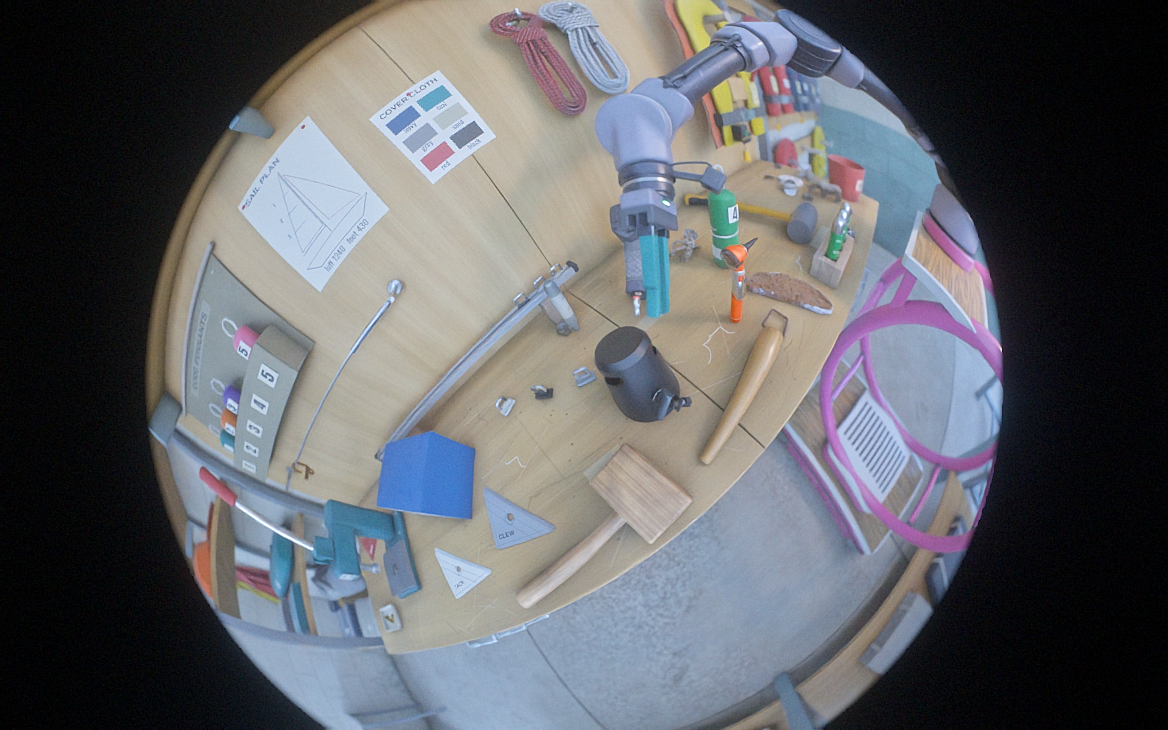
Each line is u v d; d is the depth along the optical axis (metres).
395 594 0.365
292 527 0.473
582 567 0.305
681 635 0.651
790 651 0.343
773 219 0.443
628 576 0.908
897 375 0.598
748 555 0.729
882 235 0.737
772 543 0.701
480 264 0.472
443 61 0.146
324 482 0.510
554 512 0.368
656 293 0.272
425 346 0.511
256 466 0.258
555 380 0.497
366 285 0.360
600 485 0.305
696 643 0.598
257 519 0.157
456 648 0.921
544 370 0.524
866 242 0.276
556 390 0.484
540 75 0.224
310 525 0.557
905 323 0.176
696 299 0.441
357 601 0.531
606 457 0.378
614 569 0.287
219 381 0.156
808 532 0.634
